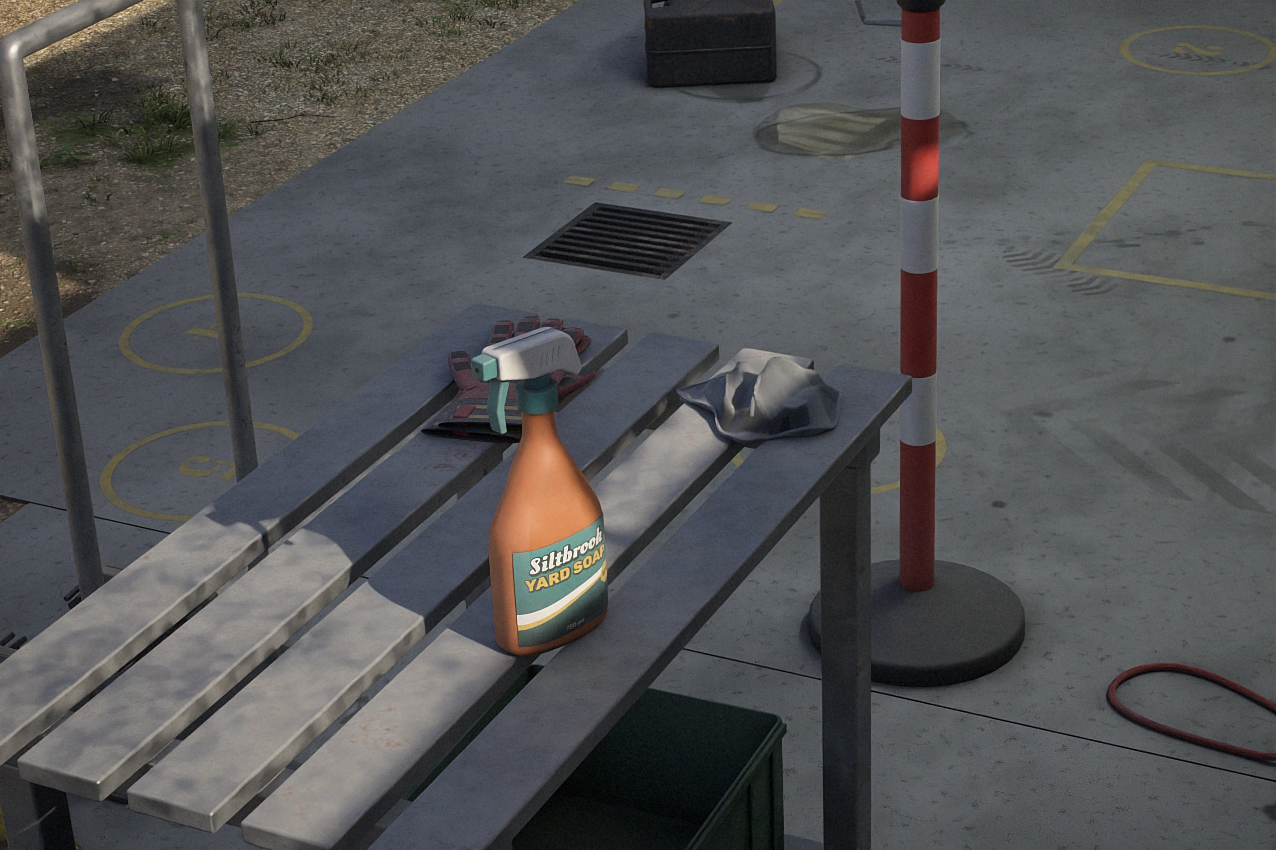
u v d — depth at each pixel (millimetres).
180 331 4628
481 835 1884
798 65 5796
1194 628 3573
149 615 2189
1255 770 3261
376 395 2557
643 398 2525
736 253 4839
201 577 2244
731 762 2744
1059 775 3270
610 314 4613
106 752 2003
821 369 4371
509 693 2766
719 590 2190
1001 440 4107
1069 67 5705
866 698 2647
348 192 5210
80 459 3113
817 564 3778
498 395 2005
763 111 5534
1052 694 3439
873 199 5053
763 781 2660
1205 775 3256
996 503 3921
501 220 5039
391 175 5286
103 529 3970
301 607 2192
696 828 2798
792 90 5647
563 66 5861
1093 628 3585
